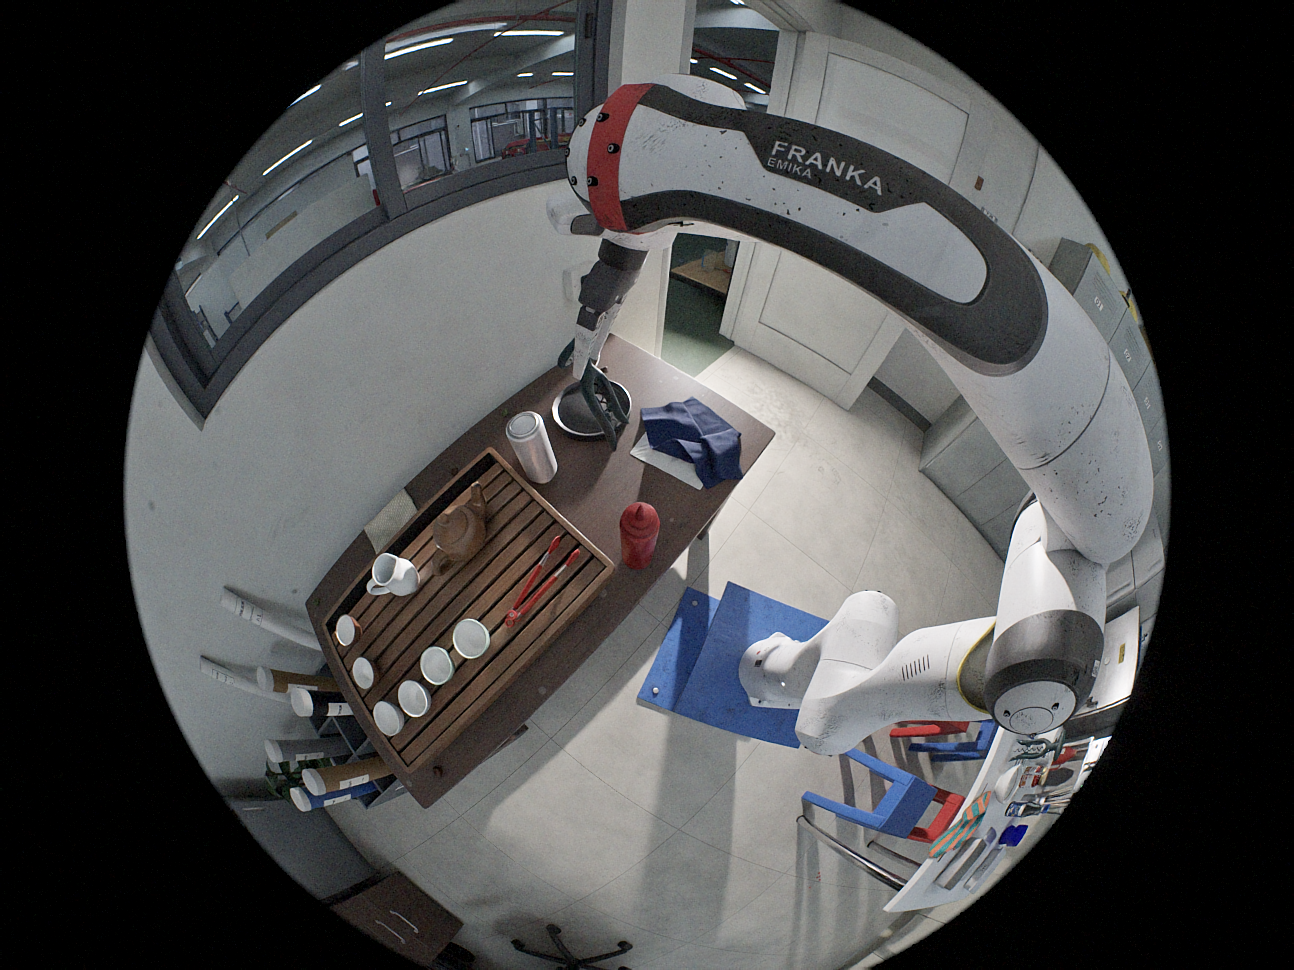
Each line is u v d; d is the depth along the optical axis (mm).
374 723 324
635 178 101
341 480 470
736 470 659
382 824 497
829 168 59
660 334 1155
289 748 231
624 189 108
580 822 717
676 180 94
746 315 1656
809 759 844
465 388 641
